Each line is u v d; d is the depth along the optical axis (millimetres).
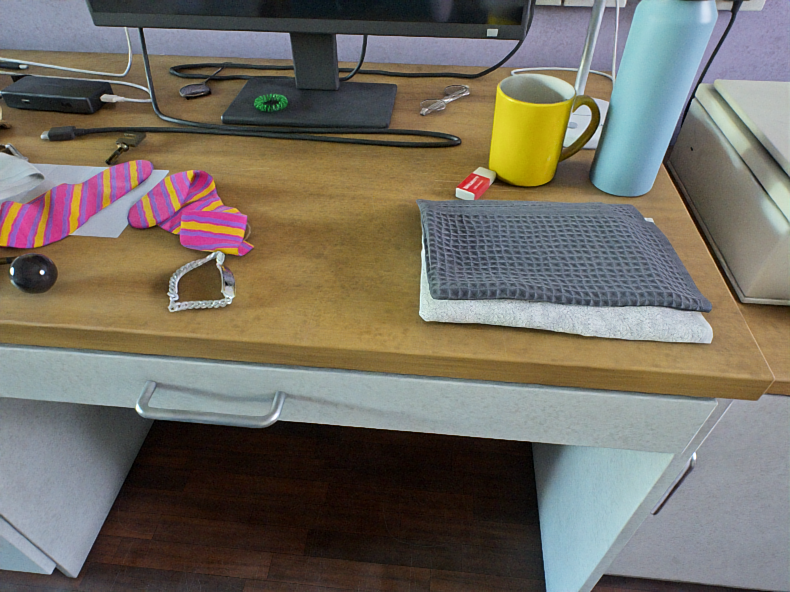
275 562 999
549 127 532
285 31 652
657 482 549
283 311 445
